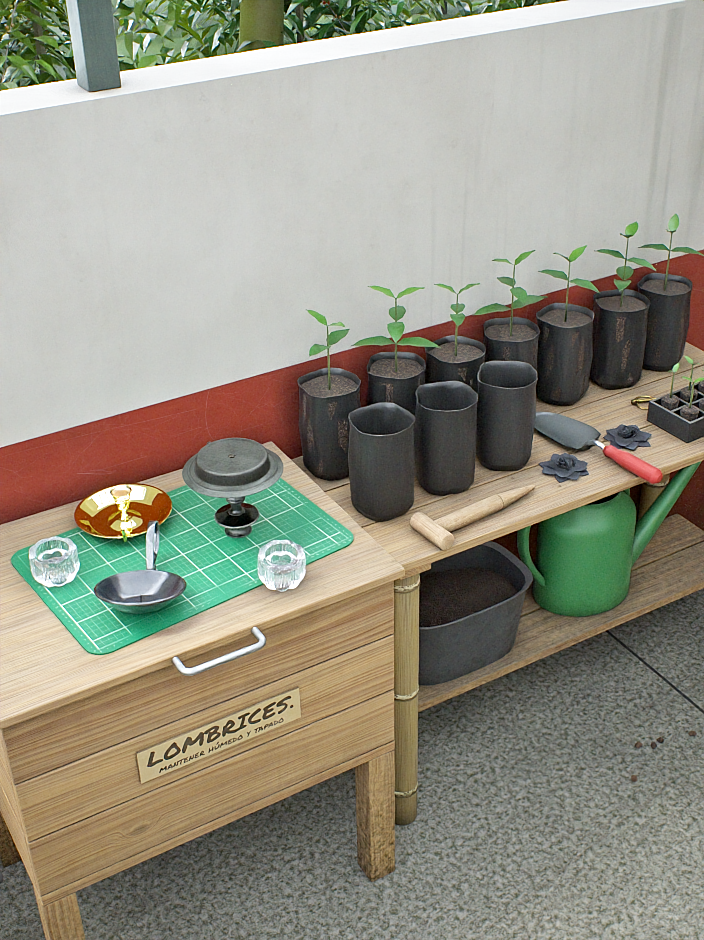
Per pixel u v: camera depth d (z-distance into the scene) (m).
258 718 1.824
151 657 1.664
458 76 2.018
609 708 2.528
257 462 1.817
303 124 1.913
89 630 1.711
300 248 2.015
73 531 1.915
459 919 2.102
